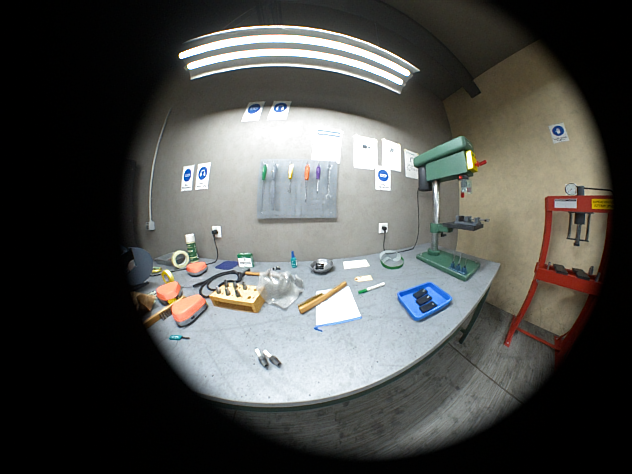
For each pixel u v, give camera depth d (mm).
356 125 827
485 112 820
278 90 548
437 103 1300
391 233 983
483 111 839
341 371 130
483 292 315
